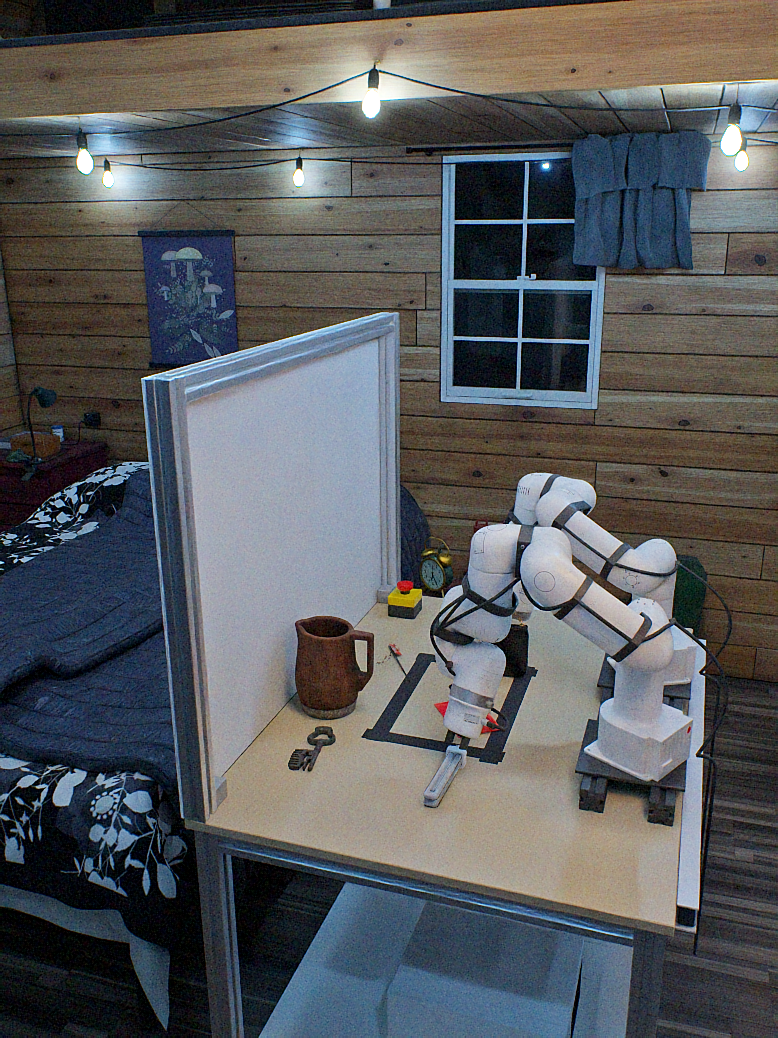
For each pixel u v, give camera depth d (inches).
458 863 54.91
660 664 55.42
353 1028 69.45
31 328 161.52
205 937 62.34
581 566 143.67
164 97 89.96
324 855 56.36
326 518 77.92
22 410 167.72
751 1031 79.78
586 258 121.74
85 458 157.36
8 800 73.40
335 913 81.04
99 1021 81.40
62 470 151.70
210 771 58.78
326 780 63.21
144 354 156.18
